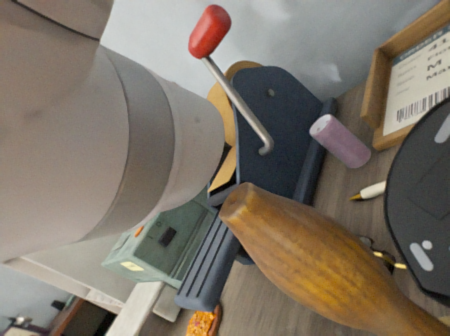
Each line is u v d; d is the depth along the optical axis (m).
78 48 0.060
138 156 0.086
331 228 0.071
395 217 0.162
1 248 0.070
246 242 0.070
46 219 0.071
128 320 0.405
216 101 0.356
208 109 0.137
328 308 0.071
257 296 0.295
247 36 0.452
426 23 0.333
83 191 0.075
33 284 2.440
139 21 0.506
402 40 0.350
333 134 0.279
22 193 0.063
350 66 0.430
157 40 0.522
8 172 0.059
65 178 0.069
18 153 0.059
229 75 0.353
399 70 0.333
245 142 0.312
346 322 0.076
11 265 1.185
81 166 0.071
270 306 0.271
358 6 0.371
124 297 0.568
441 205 0.143
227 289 0.349
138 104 0.087
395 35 0.350
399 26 0.373
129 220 0.099
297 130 0.371
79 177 0.072
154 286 0.409
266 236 0.067
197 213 0.419
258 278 0.313
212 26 0.250
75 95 0.068
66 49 0.057
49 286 2.485
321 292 0.068
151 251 0.366
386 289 0.074
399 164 0.164
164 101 0.099
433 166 0.149
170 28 0.493
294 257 0.066
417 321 0.083
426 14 0.328
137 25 0.514
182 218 0.404
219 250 0.263
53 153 0.065
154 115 0.092
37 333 2.064
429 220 0.146
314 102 0.415
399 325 0.079
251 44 0.460
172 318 0.390
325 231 0.069
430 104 0.257
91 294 1.194
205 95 0.582
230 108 0.337
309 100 0.409
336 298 0.069
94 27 0.062
